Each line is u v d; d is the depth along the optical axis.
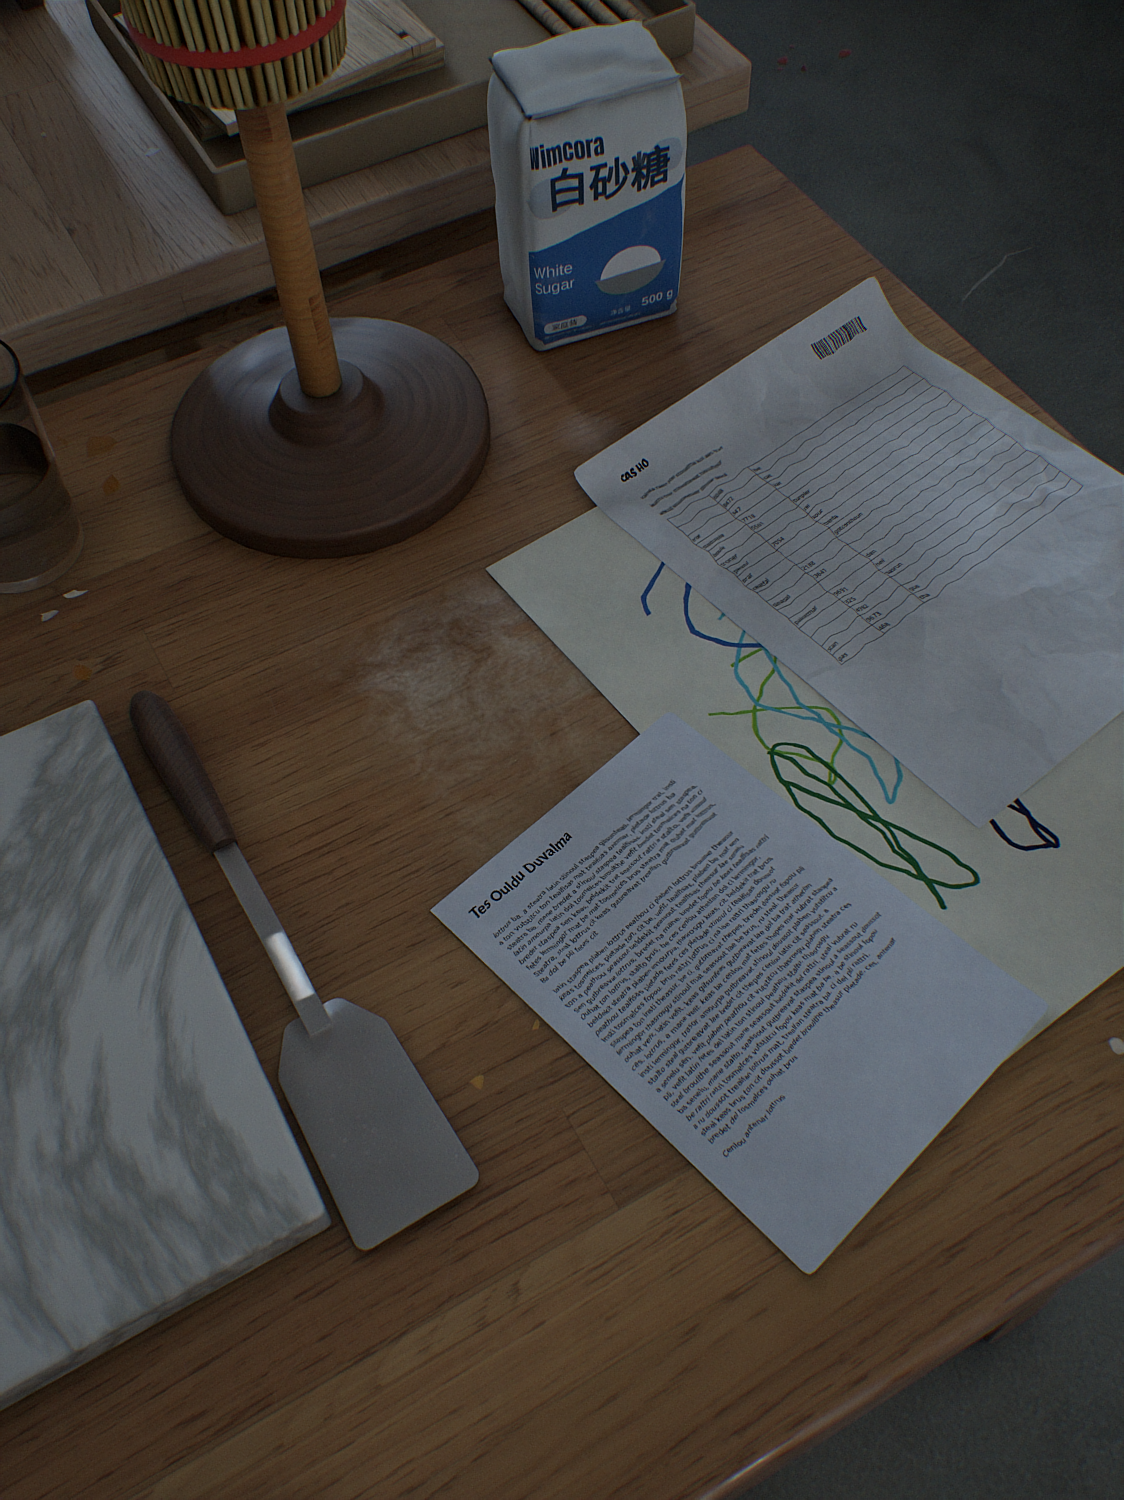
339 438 0.740
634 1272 0.525
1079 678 0.667
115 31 0.922
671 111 0.720
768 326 0.817
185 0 0.537
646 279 0.792
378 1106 0.560
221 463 0.744
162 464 0.772
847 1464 1.189
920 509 0.731
